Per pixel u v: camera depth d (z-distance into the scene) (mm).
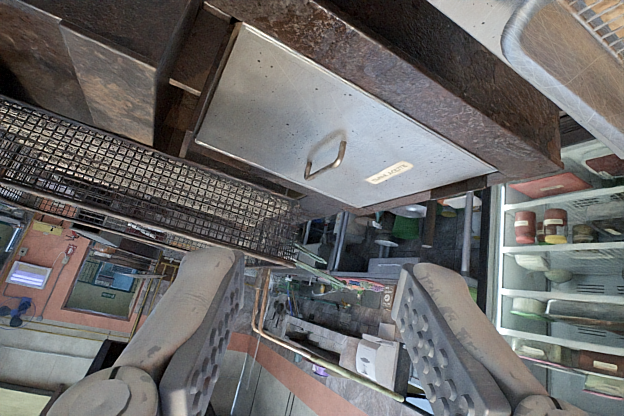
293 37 303
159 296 4982
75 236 4629
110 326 4620
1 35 286
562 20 231
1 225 8155
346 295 3405
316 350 3260
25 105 283
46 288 4367
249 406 4753
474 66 357
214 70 287
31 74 345
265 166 625
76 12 180
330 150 499
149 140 307
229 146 574
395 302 74
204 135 553
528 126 388
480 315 57
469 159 425
